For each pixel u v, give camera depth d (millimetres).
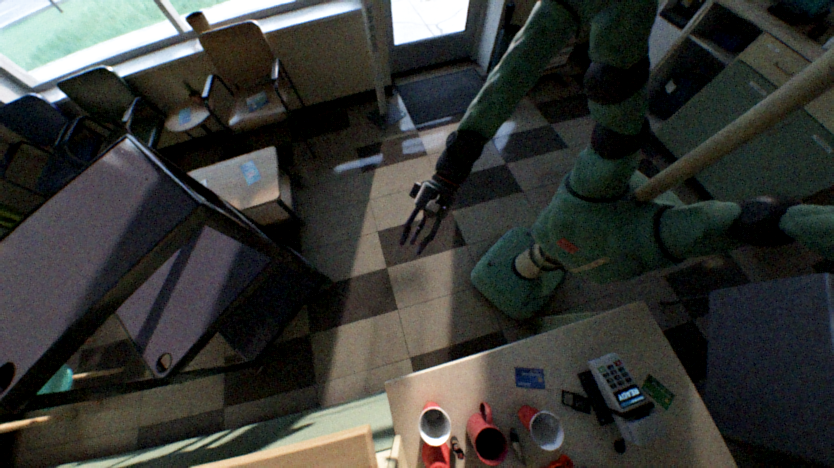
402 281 1508
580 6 277
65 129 1486
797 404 605
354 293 1502
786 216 359
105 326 1548
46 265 540
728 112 1260
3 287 525
